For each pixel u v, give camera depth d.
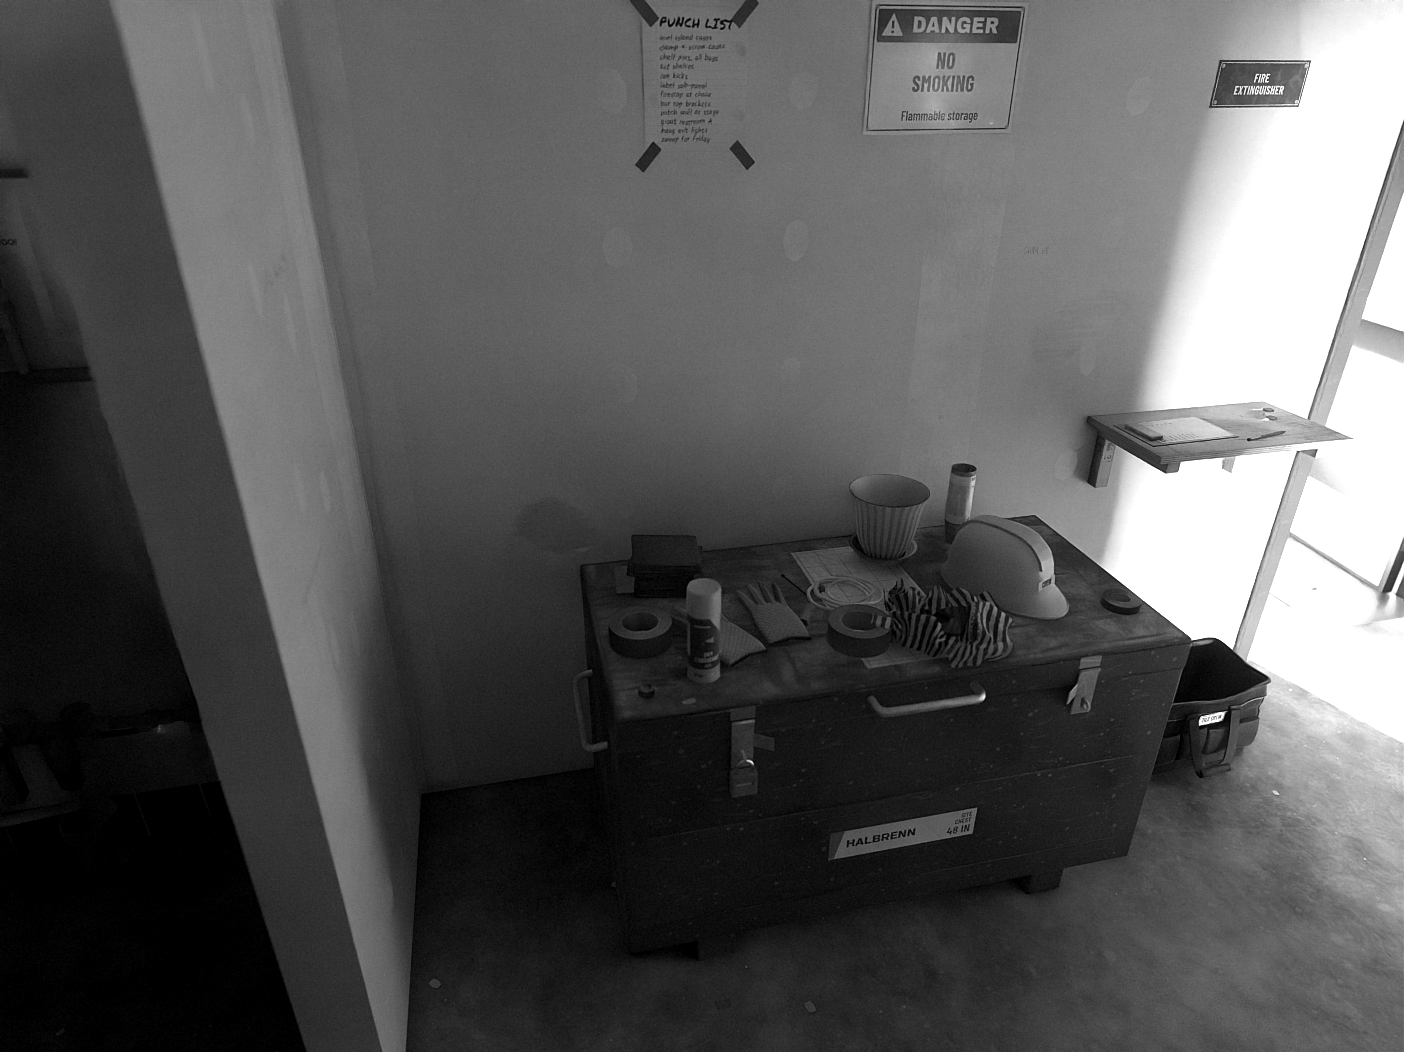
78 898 2.181
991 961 2.030
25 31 0.870
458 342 1.975
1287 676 2.983
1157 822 2.405
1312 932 2.099
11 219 1.685
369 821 1.720
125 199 0.950
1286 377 2.530
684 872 1.865
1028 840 2.072
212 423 1.071
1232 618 2.916
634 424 2.153
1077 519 2.588
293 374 1.478
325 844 1.384
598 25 1.765
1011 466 2.454
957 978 1.992
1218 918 2.133
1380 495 3.413
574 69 1.789
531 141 1.830
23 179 1.663
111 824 2.203
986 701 1.842
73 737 2.084
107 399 1.033
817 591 2.063
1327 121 2.209
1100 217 2.186
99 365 1.015
